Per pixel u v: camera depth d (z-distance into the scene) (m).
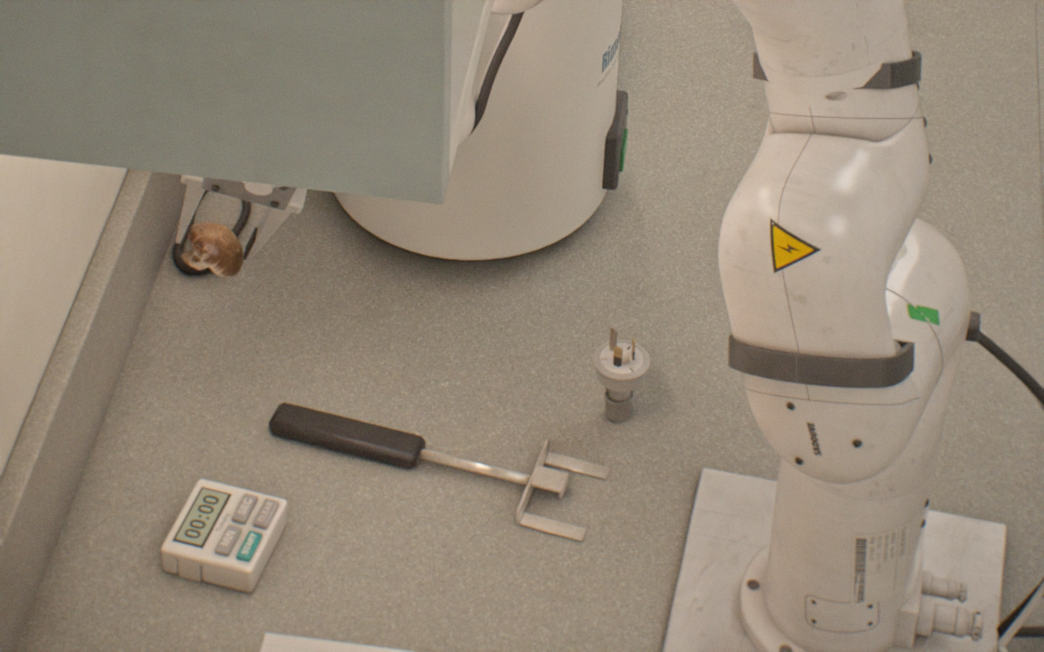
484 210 1.921
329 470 1.799
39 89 1.114
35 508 1.677
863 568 1.609
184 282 1.946
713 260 1.983
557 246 1.990
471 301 1.938
